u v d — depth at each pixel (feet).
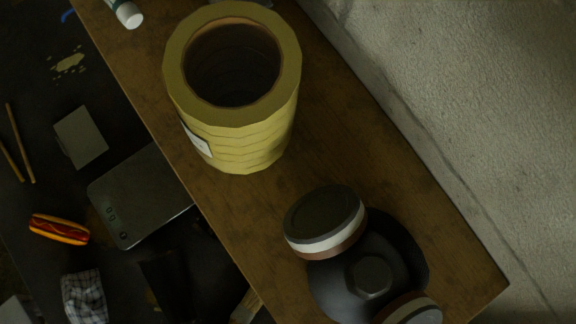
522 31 0.906
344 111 1.722
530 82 0.973
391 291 1.375
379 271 1.319
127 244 3.360
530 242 1.335
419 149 1.665
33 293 3.300
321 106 1.724
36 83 3.686
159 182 3.474
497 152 1.243
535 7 0.835
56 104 3.649
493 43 1.009
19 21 3.818
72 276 3.265
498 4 0.922
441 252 1.616
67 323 3.262
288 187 1.651
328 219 1.398
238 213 1.624
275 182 1.654
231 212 1.624
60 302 3.296
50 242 3.396
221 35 1.330
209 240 3.449
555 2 0.783
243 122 1.186
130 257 3.397
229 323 3.257
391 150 1.695
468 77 1.170
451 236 1.630
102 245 3.409
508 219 1.382
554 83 0.907
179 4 1.803
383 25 1.386
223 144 1.326
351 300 1.391
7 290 6.019
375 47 1.511
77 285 3.237
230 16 1.253
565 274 1.246
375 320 1.329
